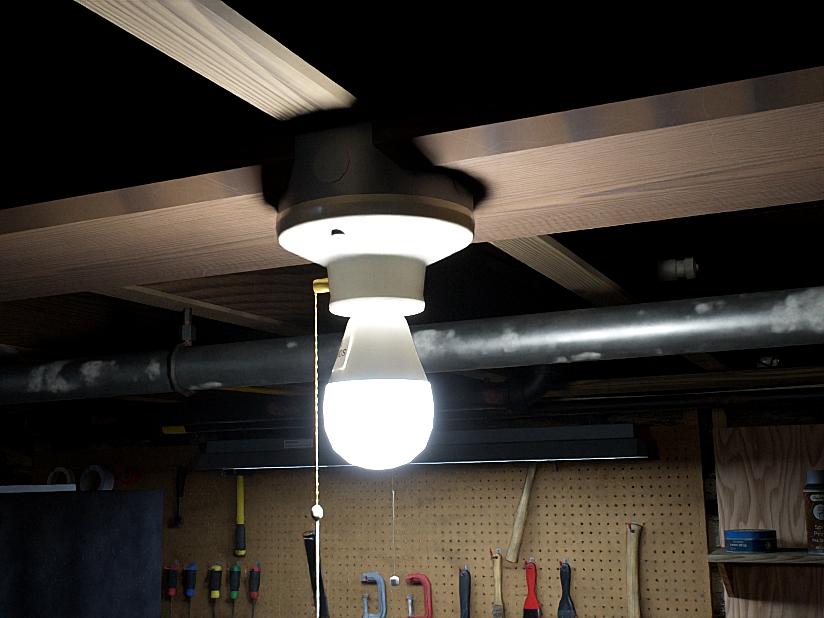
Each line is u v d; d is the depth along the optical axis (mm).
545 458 2337
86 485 3543
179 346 1053
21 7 645
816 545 2389
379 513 3105
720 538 2681
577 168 529
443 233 537
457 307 1738
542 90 484
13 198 623
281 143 544
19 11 645
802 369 1819
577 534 2838
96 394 1100
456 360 919
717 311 823
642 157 512
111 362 1084
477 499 2978
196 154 568
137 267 747
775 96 445
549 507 2883
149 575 2189
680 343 837
